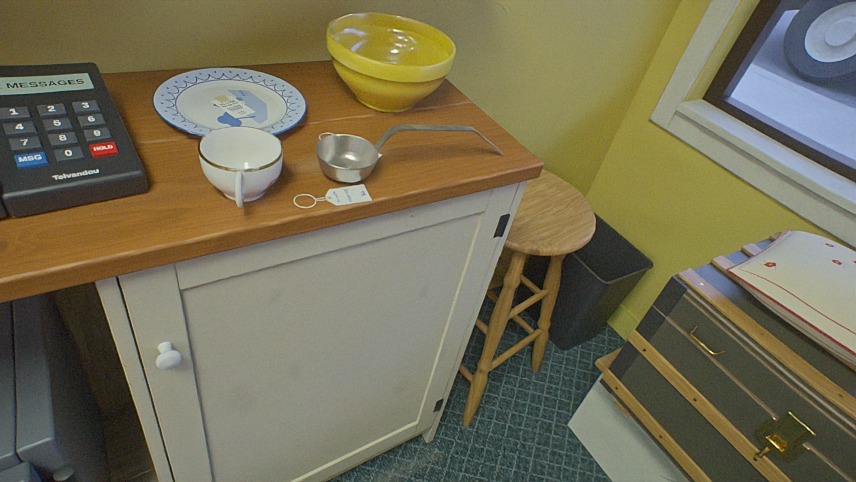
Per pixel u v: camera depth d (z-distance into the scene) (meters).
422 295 0.923
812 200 1.232
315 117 0.799
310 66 0.923
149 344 0.651
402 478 1.316
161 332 0.649
